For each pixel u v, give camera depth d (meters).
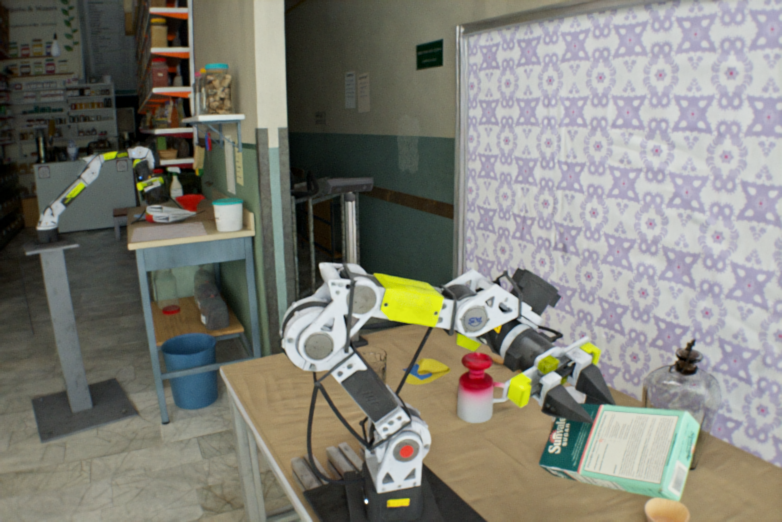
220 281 3.276
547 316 1.325
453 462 0.917
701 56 0.876
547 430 1.006
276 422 1.049
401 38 3.395
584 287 1.207
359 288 0.603
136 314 3.620
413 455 0.677
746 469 0.824
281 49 2.015
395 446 0.667
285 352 0.629
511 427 1.023
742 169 0.843
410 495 0.691
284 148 2.105
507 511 0.785
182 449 2.073
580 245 1.203
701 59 0.878
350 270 0.664
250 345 2.533
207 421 2.294
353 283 0.590
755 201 0.830
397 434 0.678
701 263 0.939
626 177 1.067
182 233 2.202
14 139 7.362
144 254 2.078
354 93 4.150
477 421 1.042
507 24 1.267
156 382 2.196
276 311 2.233
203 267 3.289
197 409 2.394
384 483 0.680
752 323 0.857
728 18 0.816
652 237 1.030
